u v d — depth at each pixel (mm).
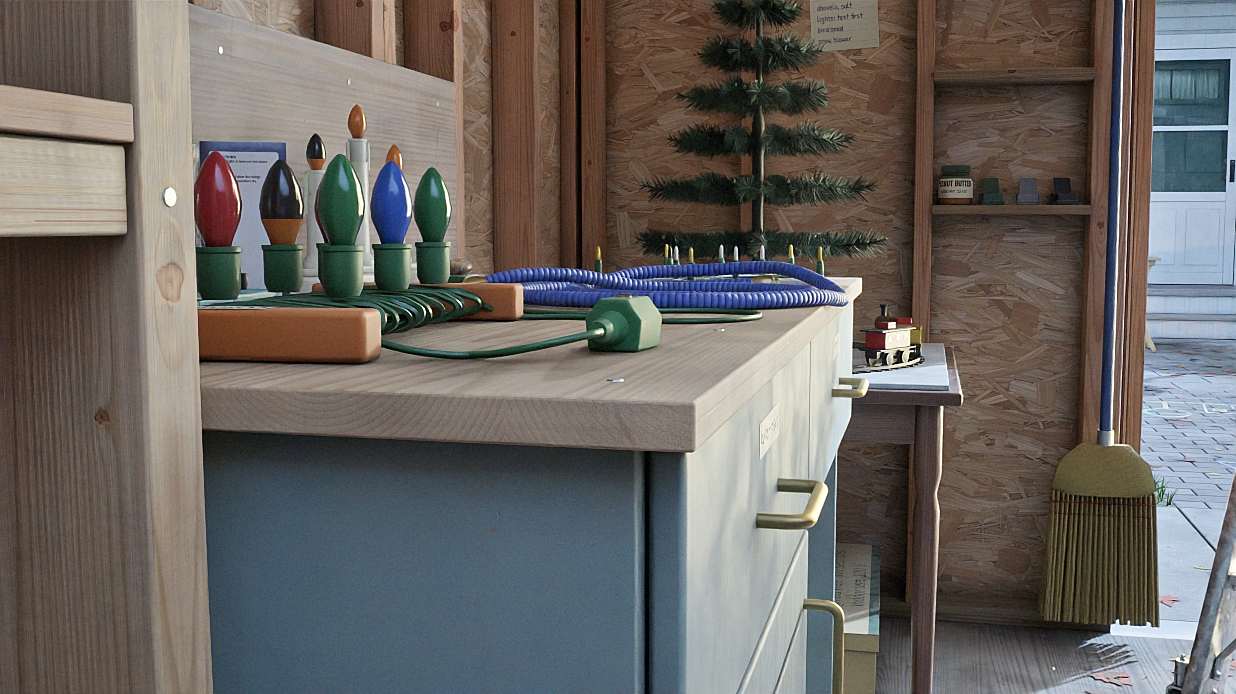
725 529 645
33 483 480
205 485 585
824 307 1117
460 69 1945
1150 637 2535
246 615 586
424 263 888
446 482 552
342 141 1515
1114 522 2457
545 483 540
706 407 524
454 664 560
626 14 2794
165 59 469
